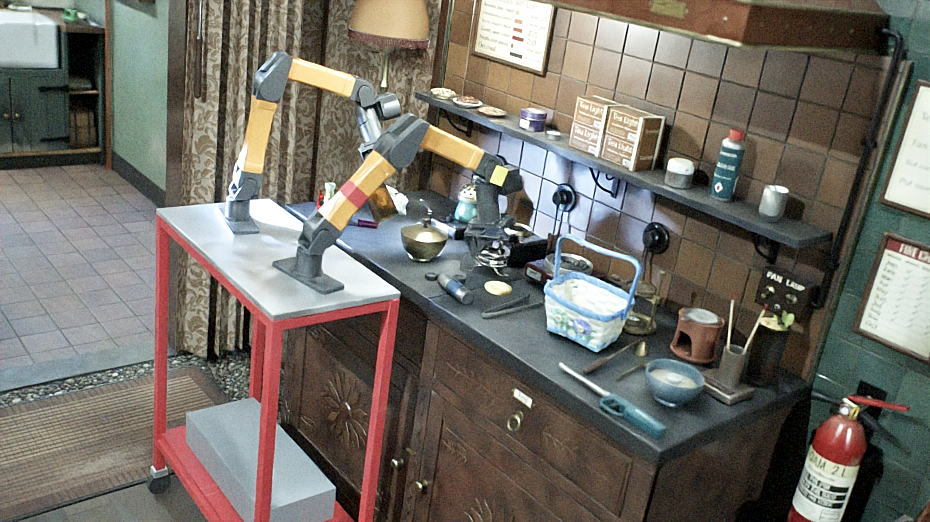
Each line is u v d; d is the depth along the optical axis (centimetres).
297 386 274.3
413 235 227.0
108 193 506.3
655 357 196.6
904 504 183.4
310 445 272.6
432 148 205.1
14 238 428.0
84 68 554.1
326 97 340.1
